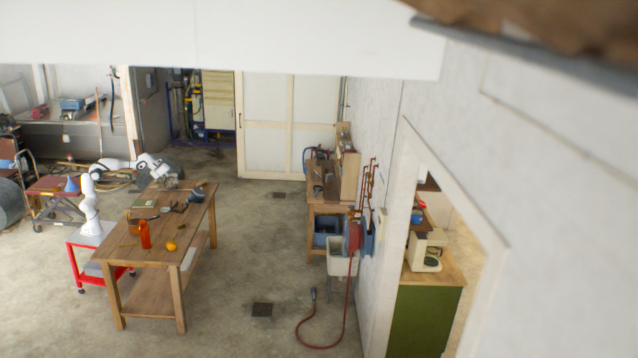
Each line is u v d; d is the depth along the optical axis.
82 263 4.331
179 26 1.702
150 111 6.869
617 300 0.726
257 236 5.037
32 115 6.324
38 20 1.669
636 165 0.699
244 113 6.126
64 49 1.726
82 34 1.702
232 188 6.235
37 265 4.219
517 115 1.142
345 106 5.161
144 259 3.145
